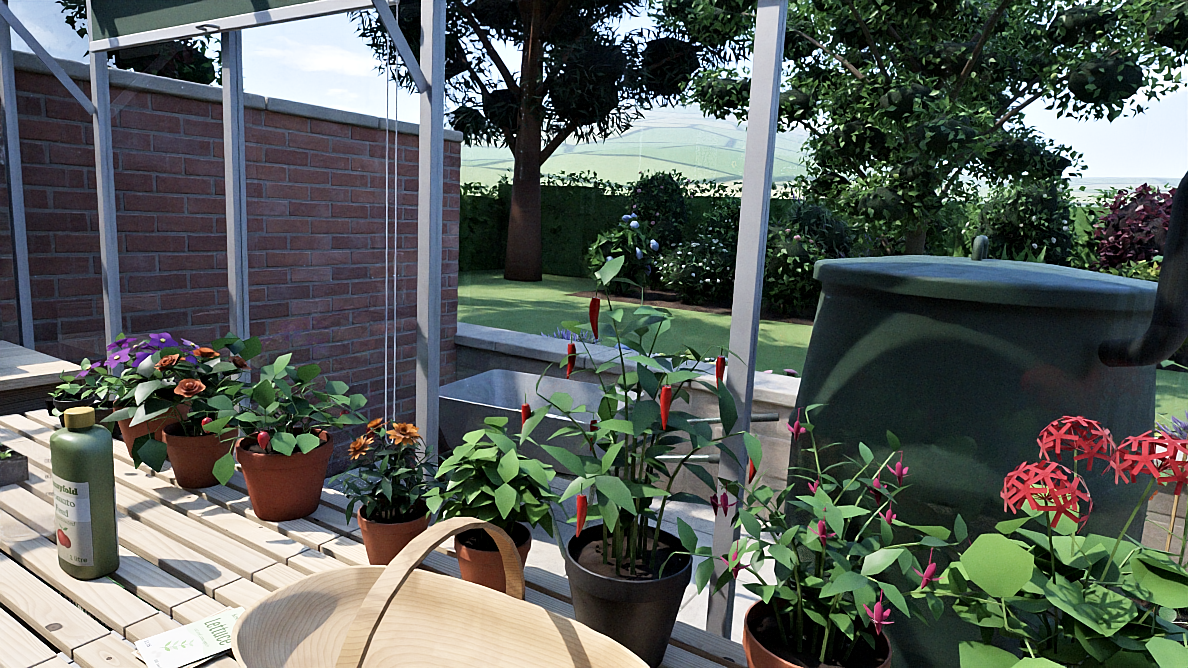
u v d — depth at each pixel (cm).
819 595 73.1
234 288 159.1
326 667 77.9
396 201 124.2
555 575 109.3
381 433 127.2
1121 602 58.2
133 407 127.1
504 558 79.6
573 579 85.1
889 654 71.4
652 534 95.8
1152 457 55.9
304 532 119.2
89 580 101.2
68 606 94.6
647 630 83.8
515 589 80.6
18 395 179.2
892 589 58.3
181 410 148.9
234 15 145.4
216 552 111.0
